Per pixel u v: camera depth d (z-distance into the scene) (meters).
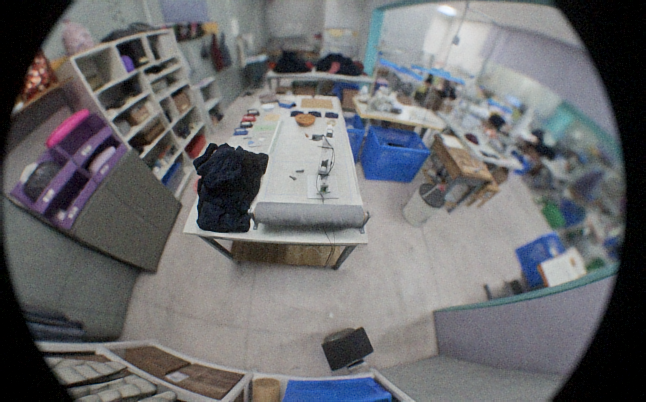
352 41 3.507
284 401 0.541
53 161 0.461
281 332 1.112
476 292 1.240
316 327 1.149
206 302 1.191
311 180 0.989
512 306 0.514
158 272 1.277
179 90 1.576
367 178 2.095
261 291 1.302
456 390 0.404
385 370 0.852
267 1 3.974
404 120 1.697
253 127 1.363
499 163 1.467
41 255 0.345
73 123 0.511
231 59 2.826
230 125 2.882
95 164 0.726
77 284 0.575
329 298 1.295
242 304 1.221
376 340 1.076
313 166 1.077
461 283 1.317
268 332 1.104
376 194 1.984
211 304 1.187
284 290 1.322
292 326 1.146
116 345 0.527
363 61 3.303
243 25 3.137
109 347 0.473
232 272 1.379
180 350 0.903
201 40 1.939
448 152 1.429
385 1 1.725
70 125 0.493
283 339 1.079
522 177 2.563
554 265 0.638
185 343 0.948
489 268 1.382
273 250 1.356
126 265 1.098
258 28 4.109
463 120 1.789
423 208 1.513
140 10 0.759
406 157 1.780
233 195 0.793
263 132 1.311
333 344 0.856
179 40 1.478
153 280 1.220
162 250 1.414
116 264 0.985
